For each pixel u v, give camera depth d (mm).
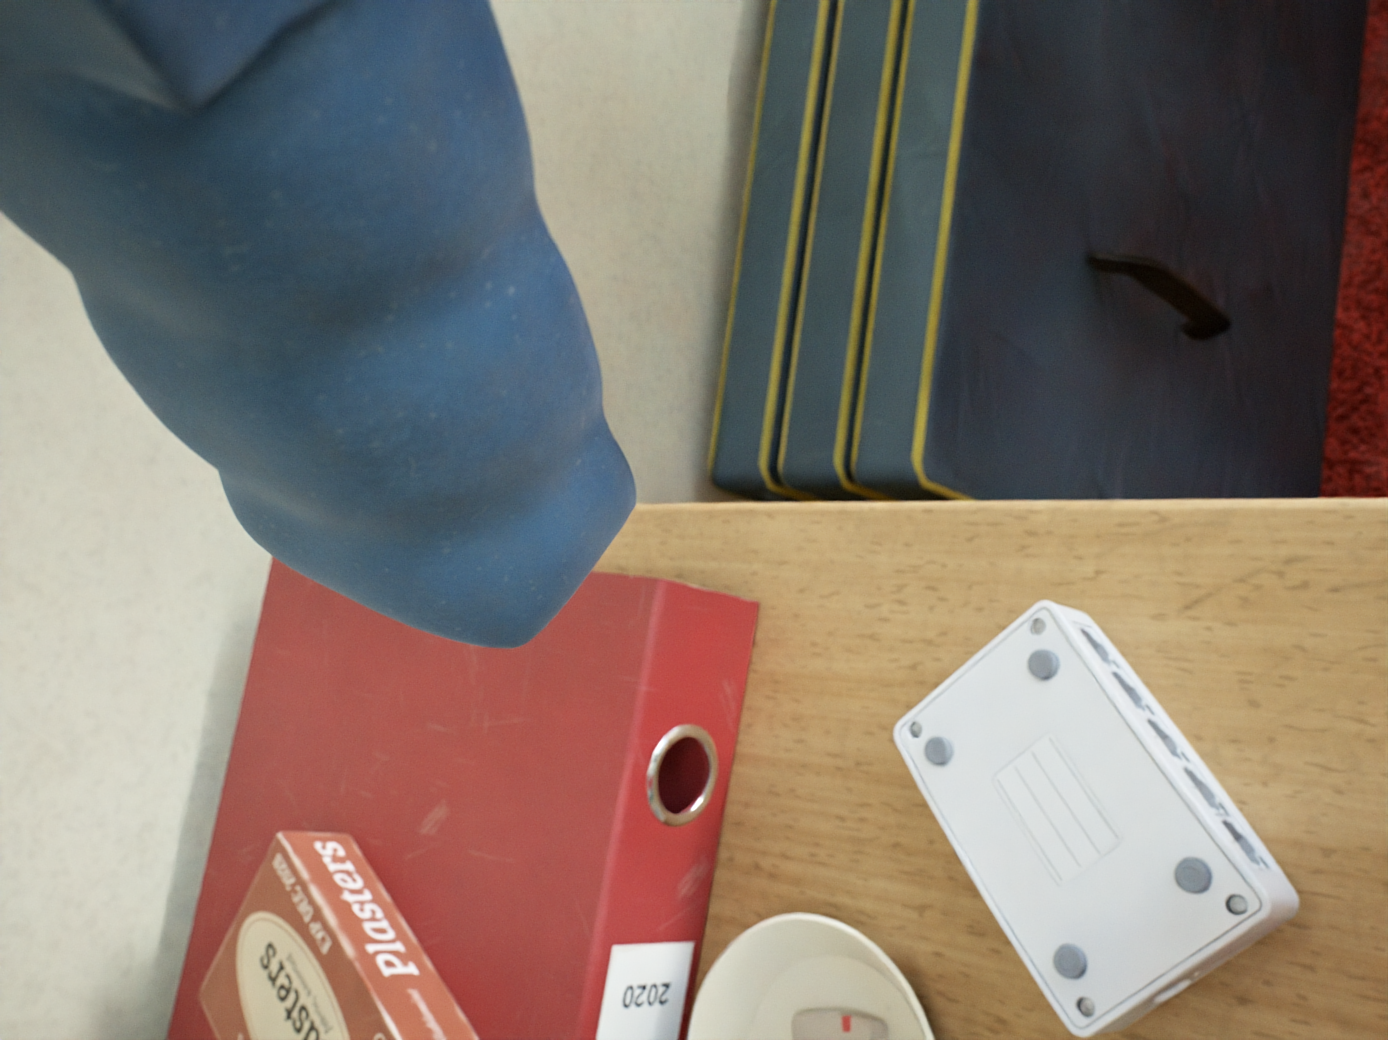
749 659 478
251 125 75
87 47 67
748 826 468
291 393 94
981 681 391
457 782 496
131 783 615
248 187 78
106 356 603
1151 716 371
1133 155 923
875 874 432
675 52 864
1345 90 1221
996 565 424
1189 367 998
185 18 65
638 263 842
